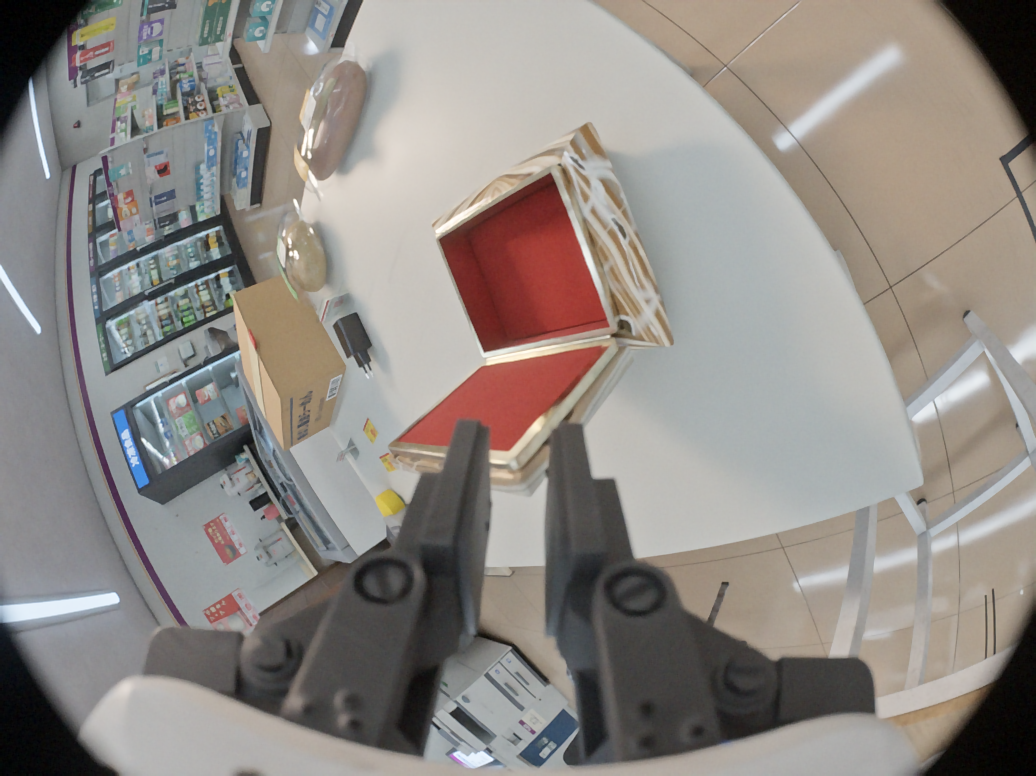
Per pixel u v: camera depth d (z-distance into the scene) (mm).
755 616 1165
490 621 3140
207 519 2733
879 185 502
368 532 1022
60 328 2220
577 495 65
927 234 458
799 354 179
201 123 1873
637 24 668
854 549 431
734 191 168
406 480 631
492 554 536
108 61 520
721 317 204
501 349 270
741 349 203
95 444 2242
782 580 1034
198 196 2452
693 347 224
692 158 175
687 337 224
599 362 184
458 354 384
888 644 740
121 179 1628
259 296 566
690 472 260
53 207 2152
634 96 177
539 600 2261
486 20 202
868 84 404
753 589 1134
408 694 51
